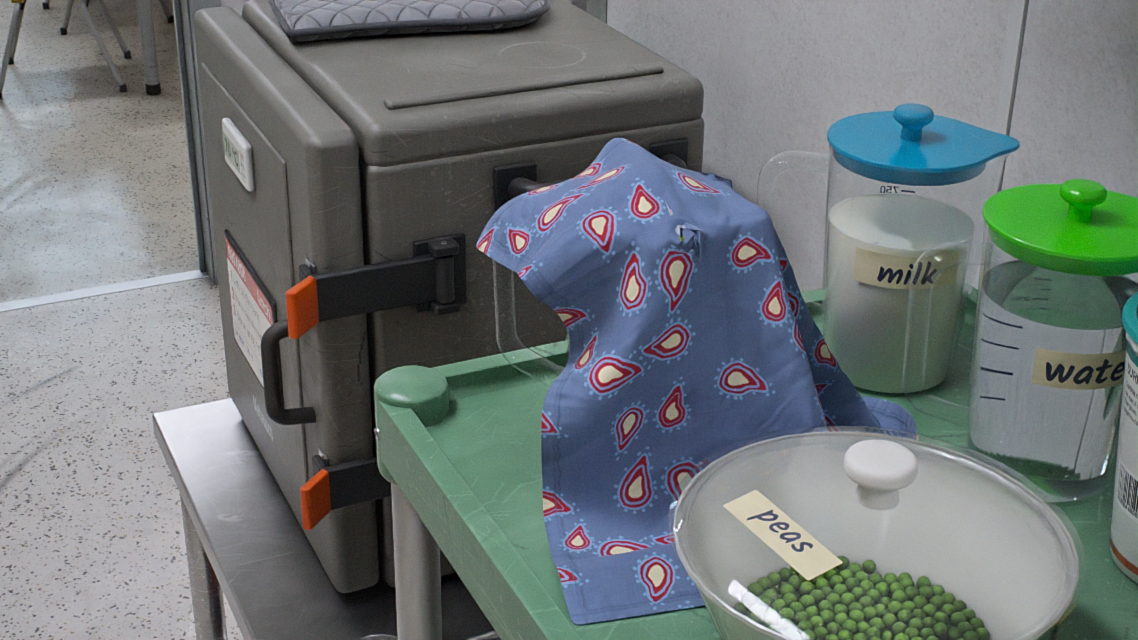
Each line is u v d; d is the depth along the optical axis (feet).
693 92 4.613
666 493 3.065
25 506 8.265
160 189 12.229
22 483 8.462
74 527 8.098
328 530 4.762
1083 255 2.846
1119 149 3.599
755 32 4.958
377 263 4.374
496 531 2.928
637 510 3.053
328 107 4.396
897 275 3.353
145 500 8.331
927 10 4.148
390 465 3.372
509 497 3.126
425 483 3.154
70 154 12.880
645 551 2.901
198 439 5.756
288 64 4.859
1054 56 3.739
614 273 2.931
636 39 5.721
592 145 4.537
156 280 10.746
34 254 11.111
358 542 4.770
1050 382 2.984
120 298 10.499
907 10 4.227
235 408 5.961
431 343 4.582
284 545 5.165
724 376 3.024
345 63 4.699
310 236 4.318
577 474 3.023
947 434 3.368
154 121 13.619
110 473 8.563
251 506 5.367
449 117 4.319
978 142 3.366
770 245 2.971
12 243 11.276
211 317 10.265
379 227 4.353
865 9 4.400
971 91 4.043
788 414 3.006
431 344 4.584
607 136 4.550
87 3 14.090
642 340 2.909
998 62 3.927
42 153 12.892
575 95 4.477
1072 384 2.976
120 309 10.352
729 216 2.955
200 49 5.236
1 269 10.881
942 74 4.139
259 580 4.991
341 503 4.630
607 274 2.937
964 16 4.015
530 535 3.009
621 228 2.898
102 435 8.919
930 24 4.147
